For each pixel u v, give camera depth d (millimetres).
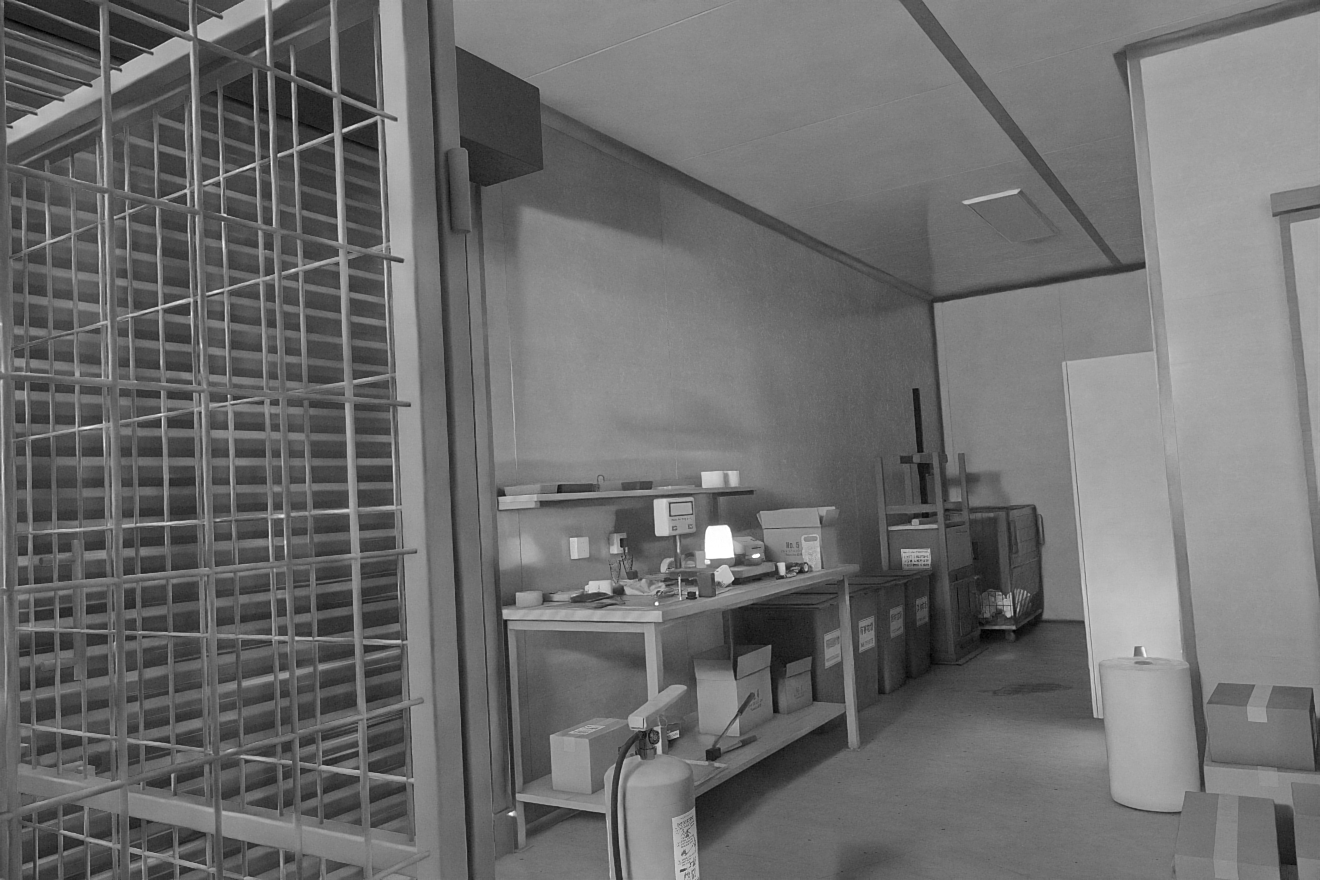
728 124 4338
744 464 5350
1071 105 4363
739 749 3852
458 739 660
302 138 2969
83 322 2359
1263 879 2089
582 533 4054
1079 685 5593
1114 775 3558
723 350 5257
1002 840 3254
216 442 2626
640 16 3329
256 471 2721
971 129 4582
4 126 461
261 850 2643
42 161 1021
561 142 4167
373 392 3108
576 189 4231
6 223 458
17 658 1046
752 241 5680
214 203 2684
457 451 683
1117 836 3230
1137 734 3470
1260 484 3556
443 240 692
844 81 3958
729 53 3646
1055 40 3706
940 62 3836
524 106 3389
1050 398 8096
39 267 2293
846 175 5138
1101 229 6595
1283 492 3518
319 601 2861
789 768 4254
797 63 3766
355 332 3064
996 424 8326
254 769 2641
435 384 671
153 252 2533
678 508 4115
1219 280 3641
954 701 5371
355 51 2758
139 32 2343
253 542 2703
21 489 2222
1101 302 7903
